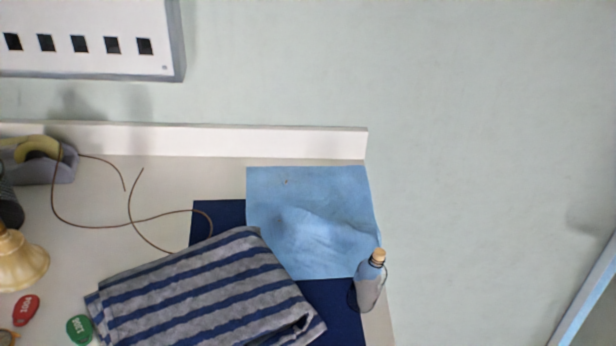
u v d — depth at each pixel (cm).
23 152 84.8
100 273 75.0
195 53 83.2
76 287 73.1
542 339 139.0
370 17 80.4
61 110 89.2
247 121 91.8
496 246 115.1
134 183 88.1
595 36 83.9
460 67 86.5
